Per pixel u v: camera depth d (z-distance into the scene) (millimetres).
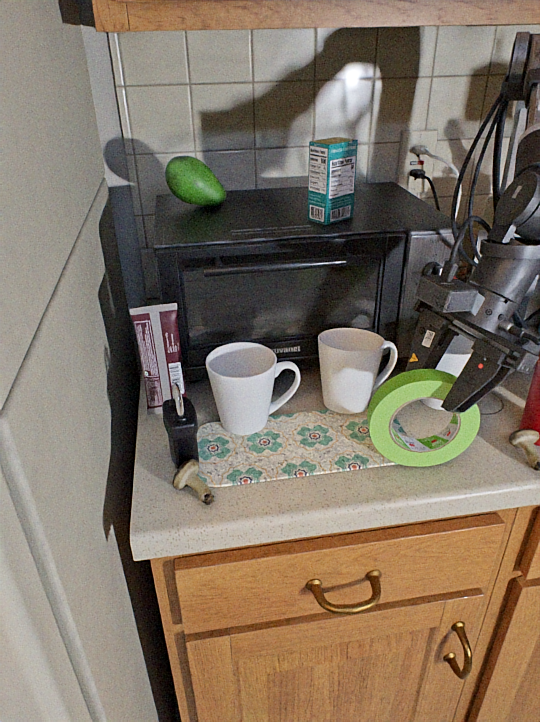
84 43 875
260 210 823
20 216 421
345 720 859
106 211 894
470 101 1010
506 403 771
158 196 904
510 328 554
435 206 1104
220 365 723
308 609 694
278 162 1011
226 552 639
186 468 621
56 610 442
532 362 541
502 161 1078
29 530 394
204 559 631
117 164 975
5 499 333
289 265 676
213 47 900
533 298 982
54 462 447
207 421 747
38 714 392
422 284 538
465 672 750
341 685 803
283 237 717
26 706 385
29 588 360
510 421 736
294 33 908
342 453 681
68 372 526
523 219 531
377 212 804
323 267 687
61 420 482
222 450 690
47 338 463
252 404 680
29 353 416
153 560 632
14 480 369
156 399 745
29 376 404
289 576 654
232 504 614
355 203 848
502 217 555
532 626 802
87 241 695
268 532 603
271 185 1030
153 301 1087
